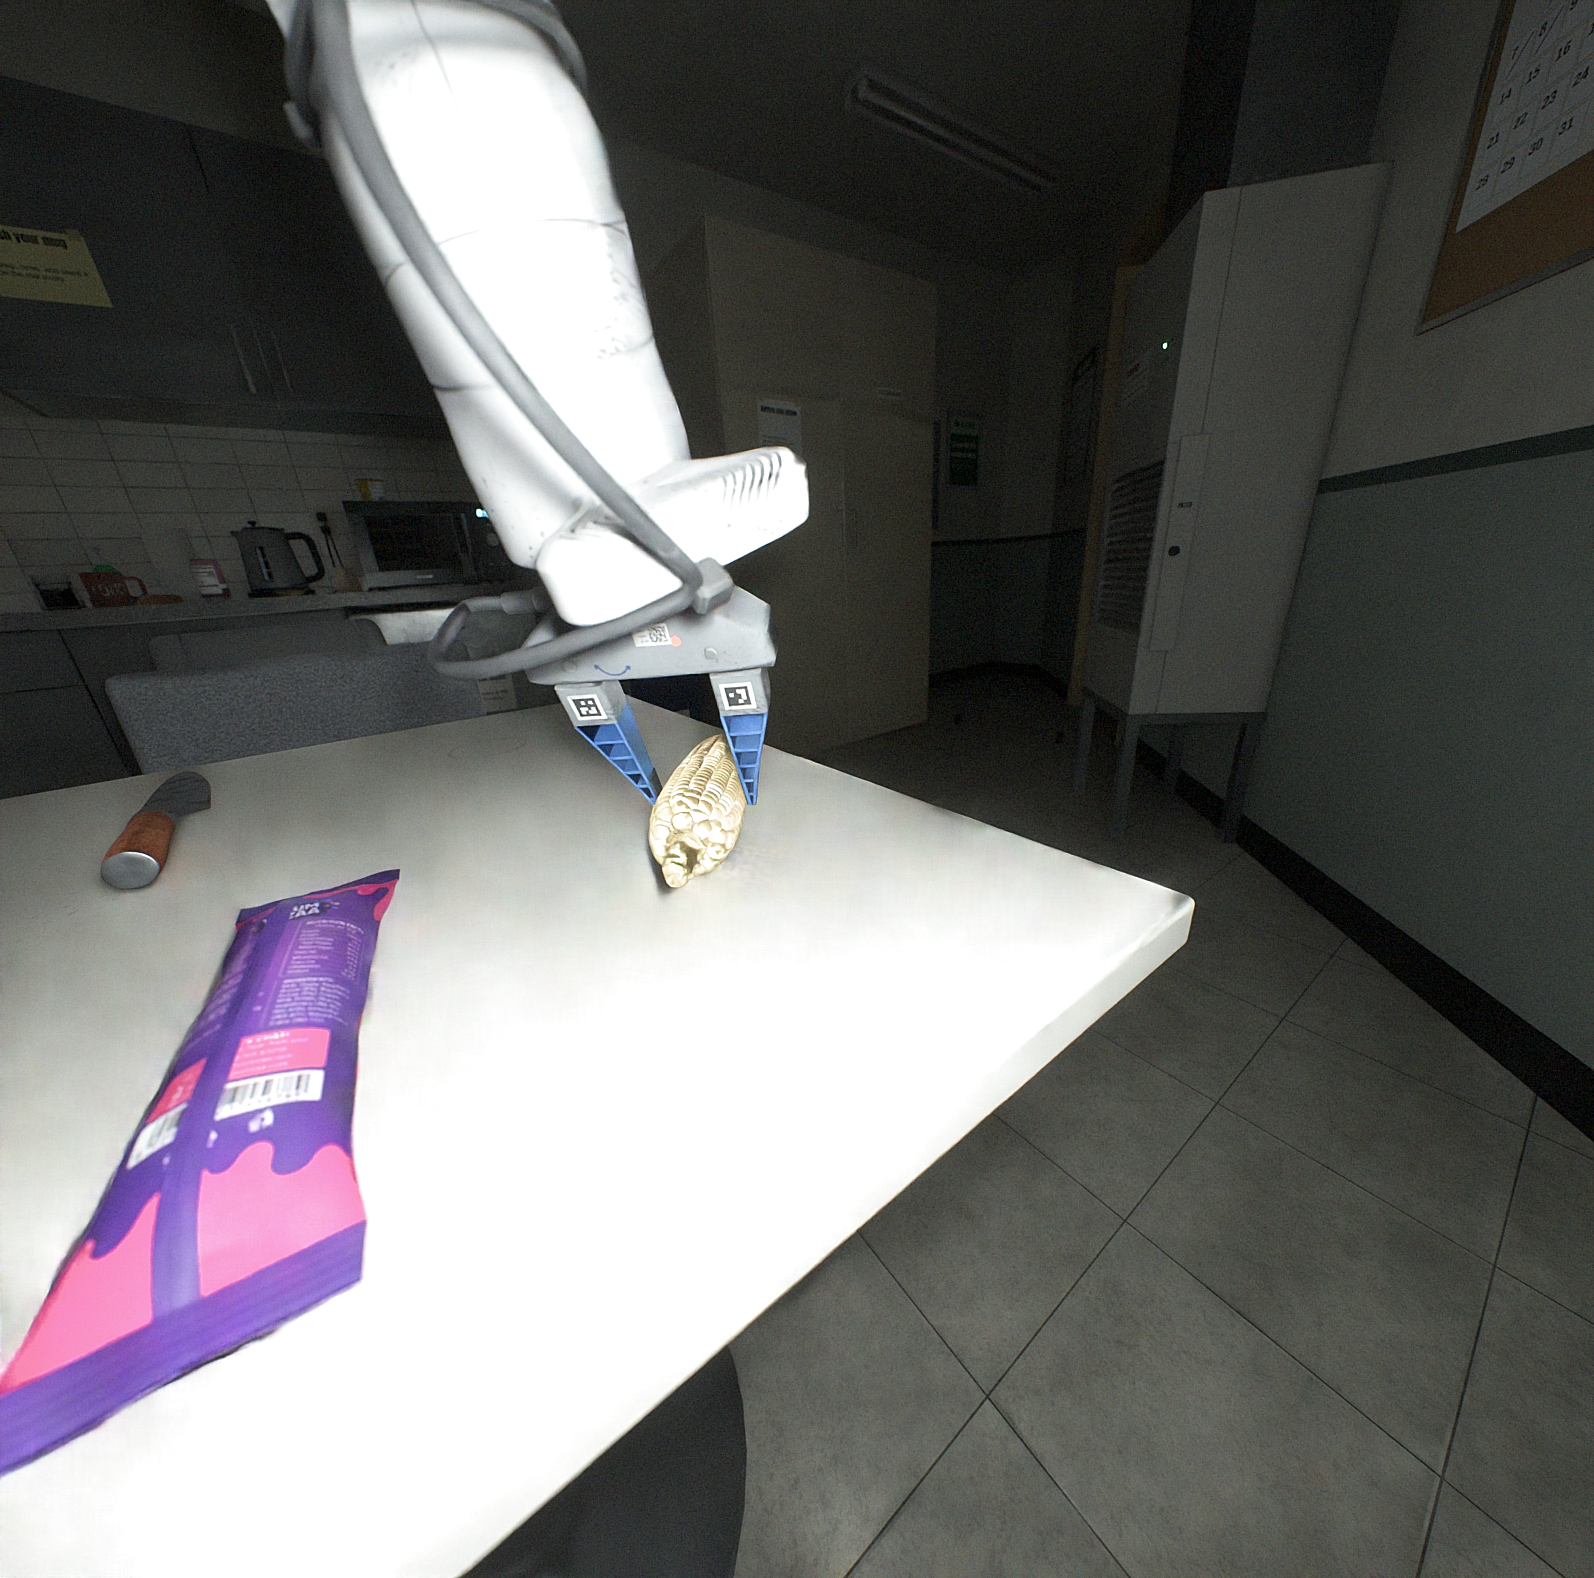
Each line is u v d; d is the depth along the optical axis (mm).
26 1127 176
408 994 223
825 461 2532
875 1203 156
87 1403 102
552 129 134
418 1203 146
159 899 310
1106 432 3011
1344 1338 673
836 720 2951
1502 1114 915
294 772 529
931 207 2967
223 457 1950
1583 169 874
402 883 310
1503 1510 548
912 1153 161
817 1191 143
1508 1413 608
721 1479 593
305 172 1685
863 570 2807
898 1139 156
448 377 160
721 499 165
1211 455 1449
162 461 1875
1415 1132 897
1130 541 1717
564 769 484
